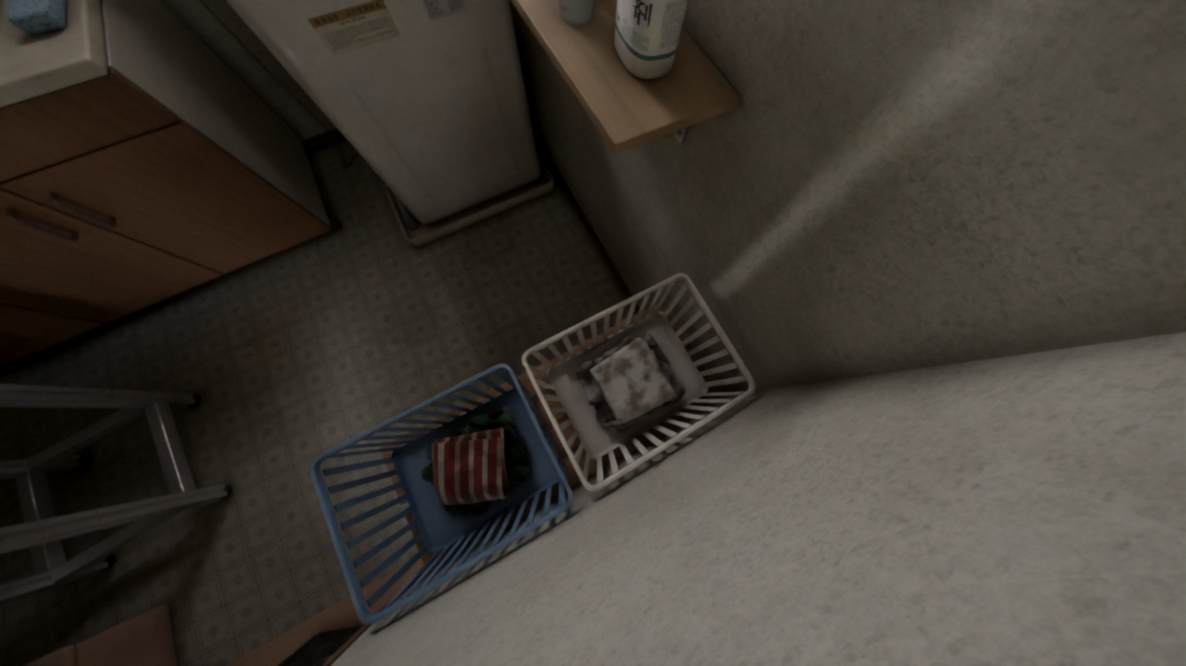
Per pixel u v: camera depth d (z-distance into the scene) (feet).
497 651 0.922
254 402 3.698
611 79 1.324
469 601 1.417
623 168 2.747
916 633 0.420
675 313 3.216
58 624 2.942
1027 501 0.501
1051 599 0.371
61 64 1.883
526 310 4.303
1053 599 0.370
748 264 1.861
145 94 2.225
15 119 1.969
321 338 3.974
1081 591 0.361
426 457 2.545
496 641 0.978
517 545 1.889
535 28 1.387
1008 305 0.876
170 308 3.904
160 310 3.886
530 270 4.464
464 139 3.499
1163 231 0.596
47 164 2.222
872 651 0.429
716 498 1.140
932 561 0.501
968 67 0.739
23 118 1.984
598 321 4.344
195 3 2.967
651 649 0.644
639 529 1.235
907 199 0.990
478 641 1.033
